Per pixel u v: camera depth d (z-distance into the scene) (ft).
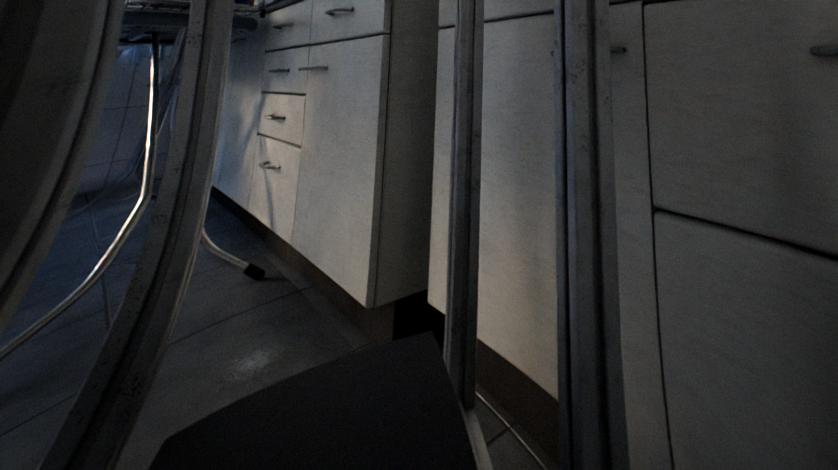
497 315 2.895
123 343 2.017
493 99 3.134
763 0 1.897
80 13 1.017
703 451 1.966
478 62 2.649
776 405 1.787
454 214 2.502
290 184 5.017
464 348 2.452
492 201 3.036
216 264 5.628
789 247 1.779
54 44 1.001
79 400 1.990
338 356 3.716
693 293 2.006
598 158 1.413
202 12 2.194
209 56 2.182
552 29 2.776
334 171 4.197
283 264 5.425
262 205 5.639
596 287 1.376
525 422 2.975
